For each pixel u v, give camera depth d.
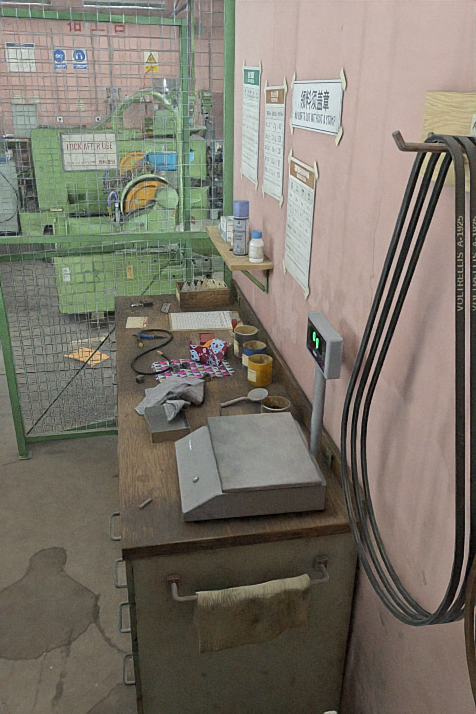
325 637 1.584
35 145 7.299
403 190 1.139
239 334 2.204
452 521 1.041
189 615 1.463
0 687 1.977
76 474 3.034
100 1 9.250
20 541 2.594
